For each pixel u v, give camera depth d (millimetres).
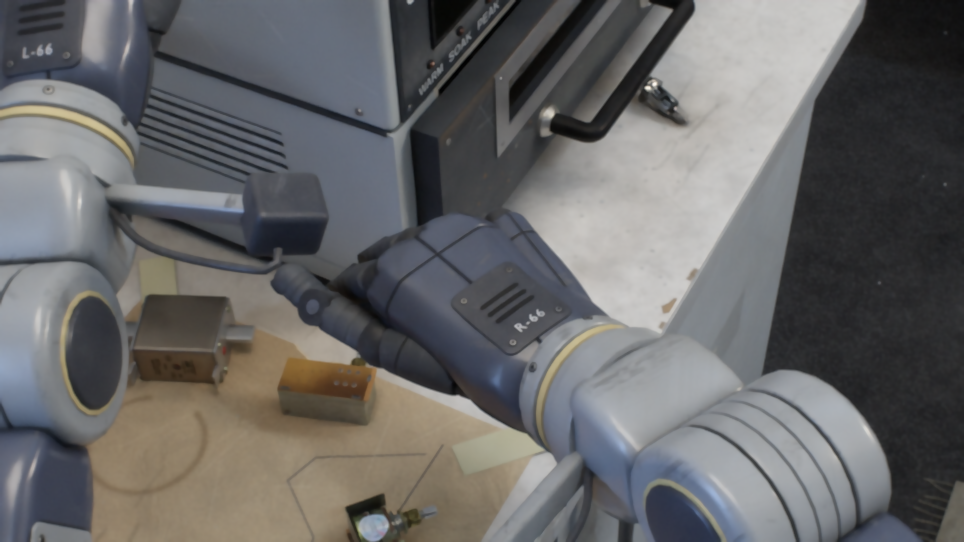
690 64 1012
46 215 492
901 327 1845
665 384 510
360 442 793
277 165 807
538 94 850
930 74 2191
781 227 1225
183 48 773
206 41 759
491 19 791
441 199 777
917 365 1801
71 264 482
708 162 941
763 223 1141
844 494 463
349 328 606
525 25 805
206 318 820
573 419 516
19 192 495
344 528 754
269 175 485
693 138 958
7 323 460
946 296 1879
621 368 515
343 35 700
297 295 621
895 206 1997
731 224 910
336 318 610
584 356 523
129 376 808
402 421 801
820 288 1896
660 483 471
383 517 728
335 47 710
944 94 2158
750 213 1077
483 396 562
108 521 763
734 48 1022
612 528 1025
